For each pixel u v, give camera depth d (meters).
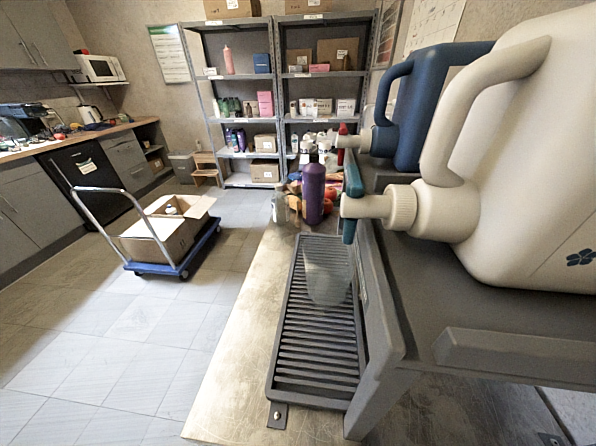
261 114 2.456
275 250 0.659
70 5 2.318
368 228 0.232
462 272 0.196
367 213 0.203
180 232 1.610
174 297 1.547
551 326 0.153
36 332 1.357
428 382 0.371
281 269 0.594
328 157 1.162
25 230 1.696
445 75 0.285
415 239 0.236
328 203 0.785
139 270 1.587
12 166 1.606
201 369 1.163
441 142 0.161
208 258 1.870
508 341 0.118
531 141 0.131
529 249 0.144
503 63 0.129
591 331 0.150
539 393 0.367
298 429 0.326
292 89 2.520
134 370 1.167
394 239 0.237
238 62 2.429
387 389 0.170
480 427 0.323
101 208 2.231
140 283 1.660
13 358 1.232
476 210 0.171
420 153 0.349
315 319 0.450
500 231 0.152
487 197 0.164
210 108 2.770
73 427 0.981
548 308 0.165
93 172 2.135
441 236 0.188
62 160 1.878
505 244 0.151
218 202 2.693
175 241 1.558
